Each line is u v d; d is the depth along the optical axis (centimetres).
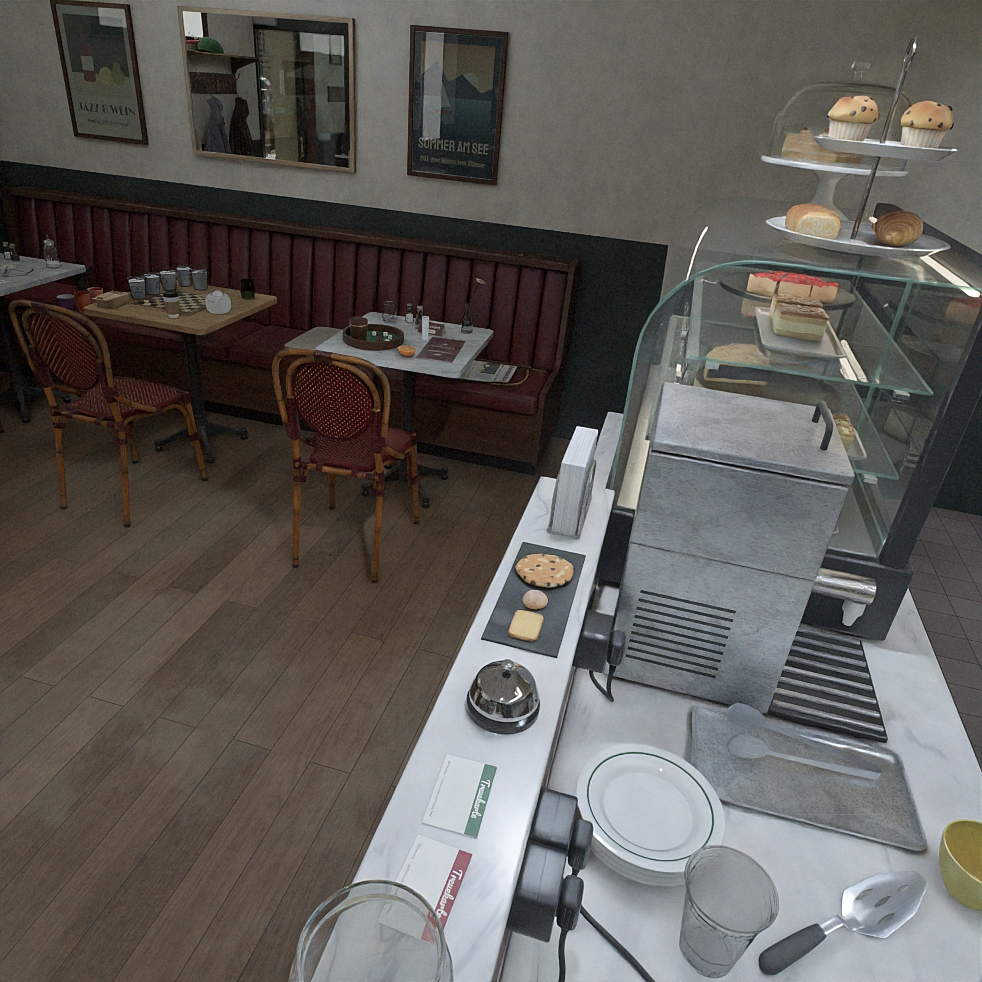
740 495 98.9
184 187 409.4
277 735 217.1
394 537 314.8
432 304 387.4
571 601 101.2
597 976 79.7
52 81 402.0
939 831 99.4
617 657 106.6
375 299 396.2
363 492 343.8
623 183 347.9
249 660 243.4
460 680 86.8
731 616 107.9
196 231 408.5
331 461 273.3
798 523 98.5
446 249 372.2
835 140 112.6
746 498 98.9
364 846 188.2
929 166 312.7
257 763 207.9
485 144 355.4
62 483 309.6
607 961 81.2
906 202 320.8
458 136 357.1
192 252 413.6
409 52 347.1
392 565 296.7
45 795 193.9
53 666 234.4
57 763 202.9
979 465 362.5
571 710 113.6
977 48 290.9
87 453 359.1
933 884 92.4
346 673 241.6
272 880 178.5
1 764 201.2
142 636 249.5
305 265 398.8
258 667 240.9
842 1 295.6
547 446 404.5
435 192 373.5
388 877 64.8
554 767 103.8
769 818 99.1
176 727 216.9
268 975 159.8
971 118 301.5
